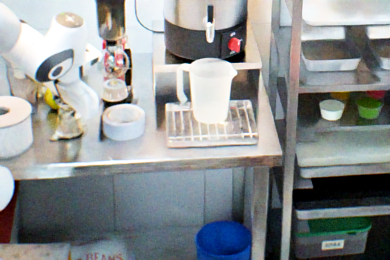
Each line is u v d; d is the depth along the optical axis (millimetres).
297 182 2725
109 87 2536
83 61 2265
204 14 2481
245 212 3192
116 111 2469
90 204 3068
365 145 2874
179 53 2549
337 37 2827
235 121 2517
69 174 2308
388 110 2816
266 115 2562
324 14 2615
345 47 2789
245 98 2641
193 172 3087
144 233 3079
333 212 2820
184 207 3139
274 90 2974
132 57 2831
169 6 2520
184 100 2612
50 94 2495
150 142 2406
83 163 2304
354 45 2728
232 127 2458
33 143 2371
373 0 2725
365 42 2835
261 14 2888
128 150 2366
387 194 2947
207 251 2859
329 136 2910
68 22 2187
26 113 2323
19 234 3069
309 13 2615
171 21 2530
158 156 2349
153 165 2340
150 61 2813
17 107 2346
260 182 2455
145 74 2737
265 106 2607
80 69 2269
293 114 2587
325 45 2794
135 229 3095
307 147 2845
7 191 1911
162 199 3110
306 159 2788
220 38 2523
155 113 2539
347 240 2957
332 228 2937
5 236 2569
